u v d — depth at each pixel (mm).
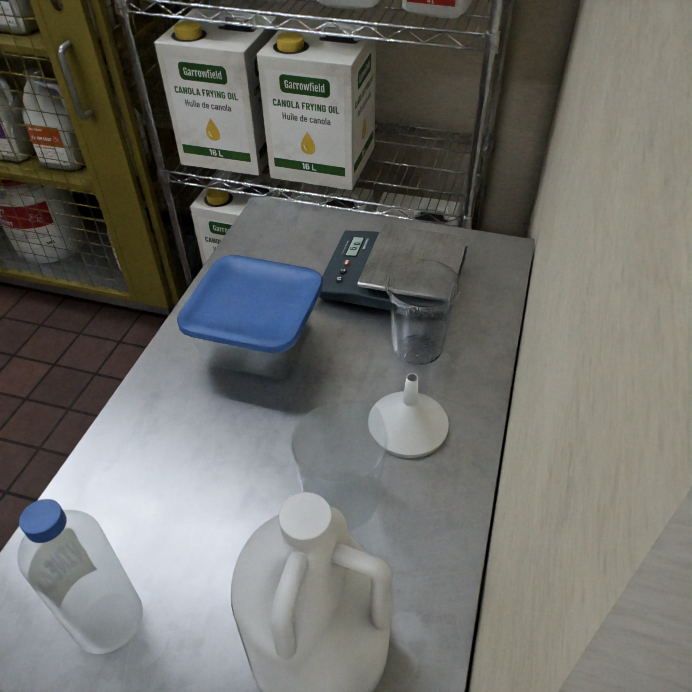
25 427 2102
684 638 209
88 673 752
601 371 307
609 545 227
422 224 1347
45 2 1616
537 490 461
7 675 753
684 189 224
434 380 1051
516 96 1954
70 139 2073
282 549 575
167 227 2676
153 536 868
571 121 963
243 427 990
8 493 1936
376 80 2039
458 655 760
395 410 952
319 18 1489
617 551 215
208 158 1896
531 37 1833
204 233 2108
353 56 1621
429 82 1997
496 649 529
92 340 2371
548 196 1191
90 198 2734
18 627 789
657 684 236
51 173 2022
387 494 907
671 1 330
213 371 1070
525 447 622
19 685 745
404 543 857
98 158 1909
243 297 1043
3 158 2031
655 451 194
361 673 652
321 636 618
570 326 461
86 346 2350
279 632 546
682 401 178
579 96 900
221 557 846
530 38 1835
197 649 768
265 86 1690
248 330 991
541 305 792
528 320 1009
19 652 770
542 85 1912
